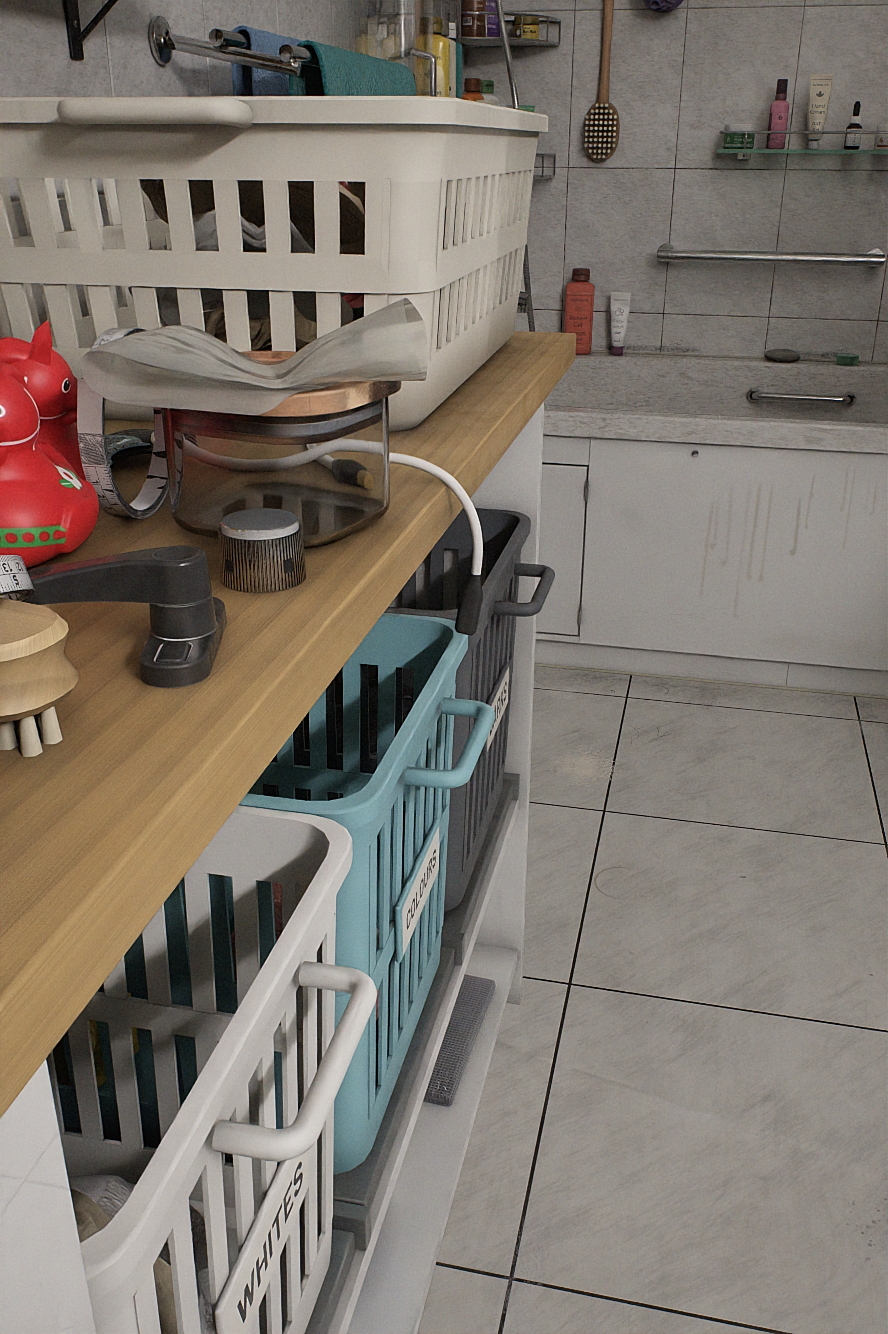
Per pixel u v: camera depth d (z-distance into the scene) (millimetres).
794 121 2626
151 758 361
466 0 2517
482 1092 1387
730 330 2837
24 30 1051
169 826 335
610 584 2392
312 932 596
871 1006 1529
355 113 660
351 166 681
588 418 2251
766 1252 1188
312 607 479
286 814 681
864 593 2283
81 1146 819
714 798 2015
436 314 746
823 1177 1275
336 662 480
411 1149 1194
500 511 1247
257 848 690
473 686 1041
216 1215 527
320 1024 720
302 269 716
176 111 649
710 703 2358
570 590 2415
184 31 1349
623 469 2289
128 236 728
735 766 2119
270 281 723
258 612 474
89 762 358
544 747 2182
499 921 1480
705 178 2713
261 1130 494
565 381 2876
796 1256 1184
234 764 380
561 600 2429
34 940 278
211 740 372
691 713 2316
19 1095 292
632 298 2857
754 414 2826
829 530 2248
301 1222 797
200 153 695
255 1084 761
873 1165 1290
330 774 1038
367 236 699
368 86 1485
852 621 2311
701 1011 1518
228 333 746
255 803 694
